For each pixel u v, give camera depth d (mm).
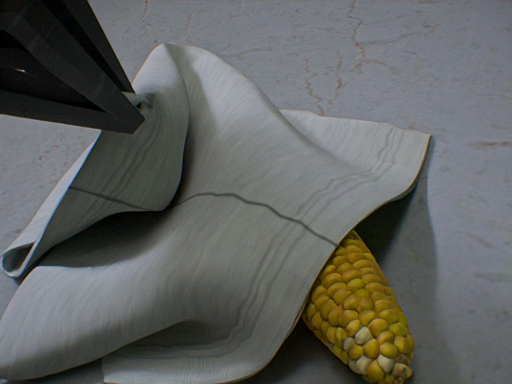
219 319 342
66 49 302
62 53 298
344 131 453
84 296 356
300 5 587
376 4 562
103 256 380
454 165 416
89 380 363
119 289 347
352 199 354
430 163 421
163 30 607
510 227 374
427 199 401
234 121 397
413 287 360
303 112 476
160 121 349
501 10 518
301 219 336
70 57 302
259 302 326
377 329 305
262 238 330
